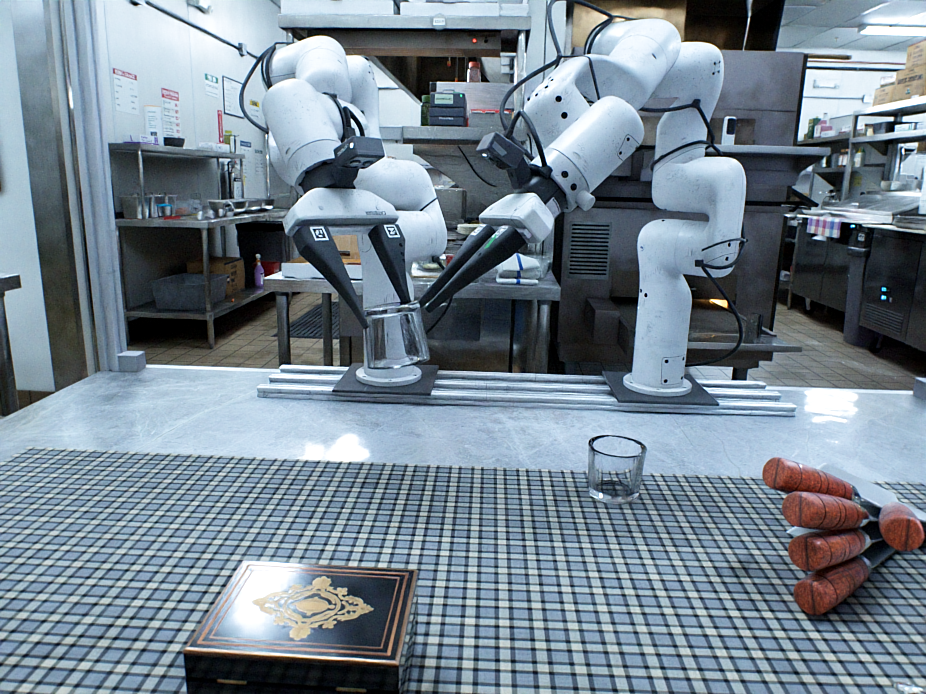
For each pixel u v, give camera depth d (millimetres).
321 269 725
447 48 2235
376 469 904
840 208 5870
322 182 763
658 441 1031
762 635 583
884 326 4578
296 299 6457
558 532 752
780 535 754
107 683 507
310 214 725
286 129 778
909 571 685
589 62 831
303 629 463
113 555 681
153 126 4558
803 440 1047
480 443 1006
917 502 840
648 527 767
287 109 781
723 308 3506
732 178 1050
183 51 5324
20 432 999
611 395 1228
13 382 1869
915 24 7426
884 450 1012
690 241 1095
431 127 2175
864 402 1244
